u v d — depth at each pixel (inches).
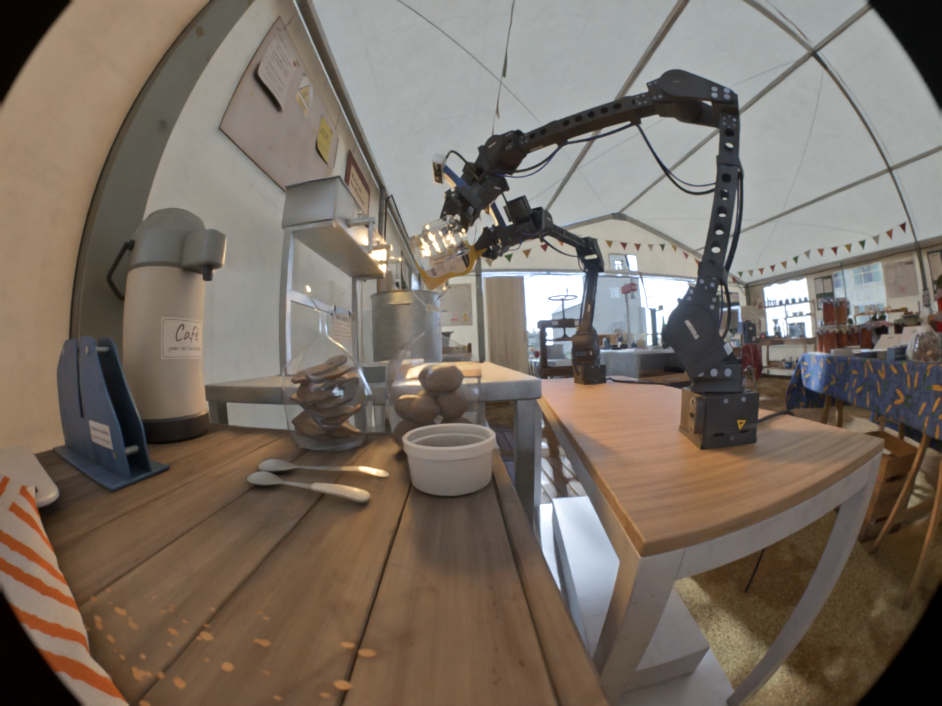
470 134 78.18
